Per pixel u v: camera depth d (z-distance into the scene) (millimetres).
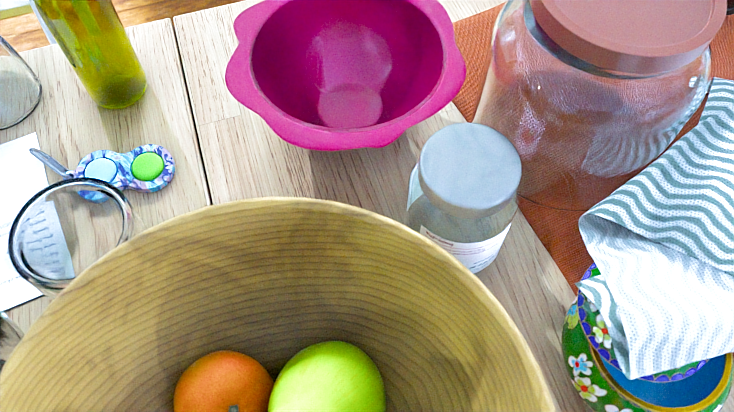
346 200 471
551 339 417
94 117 510
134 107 515
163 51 546
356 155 491
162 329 365
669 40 345
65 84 528
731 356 357
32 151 472
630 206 398
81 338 332
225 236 355
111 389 349
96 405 342
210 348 380
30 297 431
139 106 516
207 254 360
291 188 476
